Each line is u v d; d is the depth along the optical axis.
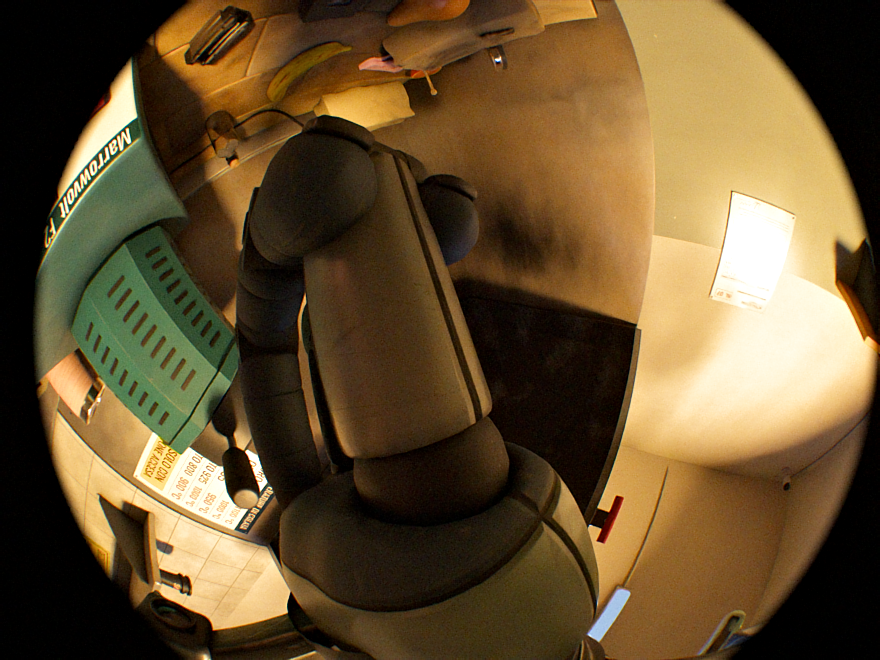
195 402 0.128
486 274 0.879
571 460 0.631
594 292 0.660
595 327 0.725
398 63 0.217
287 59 0.125
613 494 0.973
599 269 0.599
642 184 0.372
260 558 0.401
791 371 0.240
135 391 0.075
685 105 0.180
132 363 0.071
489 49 0.224
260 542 0.418
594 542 0.828
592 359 0.773
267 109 0.220
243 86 0.118
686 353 0.562
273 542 0.447
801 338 0.185
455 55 0.232
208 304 0.164
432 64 0.252
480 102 0.430
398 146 0.602
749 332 0.351
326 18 0.073
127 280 0.064
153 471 0.187
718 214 0.283
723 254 0.322
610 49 0.183
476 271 0.897
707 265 0.374
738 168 0.179
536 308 0.834
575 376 0.797
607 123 0.323
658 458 0.983
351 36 0.143
